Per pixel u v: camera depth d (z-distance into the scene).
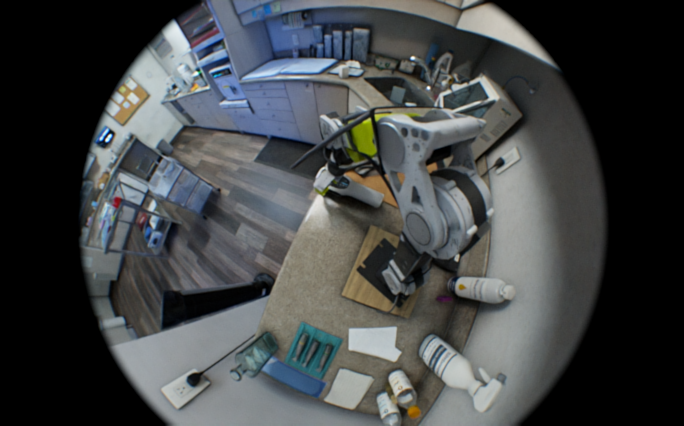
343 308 0.391
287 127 1.409
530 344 0.110
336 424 0.216
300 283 0.410
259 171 1.580
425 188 0.089
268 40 0.767
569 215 0.108
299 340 0.358
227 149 1.728
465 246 0.093
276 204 1.458
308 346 0.351
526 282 0.184
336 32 0.644
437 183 0.094
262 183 1.532
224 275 1.248
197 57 0.573
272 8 0.374
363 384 0.310
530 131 0.214
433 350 0.289
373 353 0.337
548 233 0.157
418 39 0.554
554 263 0.127
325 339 0.359
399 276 0.230
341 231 0.452
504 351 0.156
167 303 0.293
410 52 0.678
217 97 1.085
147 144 1.243
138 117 0.930
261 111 1.237
